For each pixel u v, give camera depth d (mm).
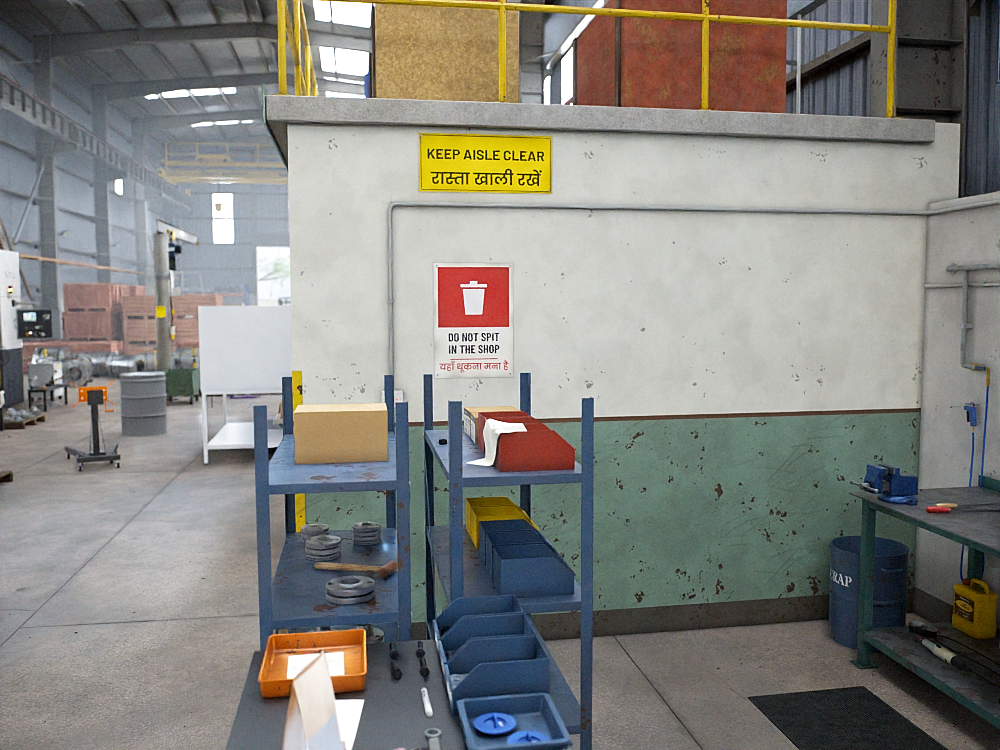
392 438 3326
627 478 4716
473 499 3529
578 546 4698
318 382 4399
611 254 4607
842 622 4600
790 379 4834
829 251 4817
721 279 4721
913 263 4910
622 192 4592
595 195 4568
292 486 2487
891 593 4486
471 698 2023
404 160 4388
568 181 4538
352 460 2820
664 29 4921
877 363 4918
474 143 4437
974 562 4393
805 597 4952
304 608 2600
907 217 4882
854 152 4798
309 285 4356
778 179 4734
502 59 4415
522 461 2659
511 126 4411
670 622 4823
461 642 2346
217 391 9893
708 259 4700
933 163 4885
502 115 4395
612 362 4652
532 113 4420
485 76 4820
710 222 4686
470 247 4478
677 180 4638
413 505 4529
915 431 4992
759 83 5040
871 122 4738
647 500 4745
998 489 4317
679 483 4769
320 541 3105
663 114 4536
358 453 2822
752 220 4726
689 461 4769
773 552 4897
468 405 4538
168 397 16893
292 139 4289
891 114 4799
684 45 4947
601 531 4714
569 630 4726
